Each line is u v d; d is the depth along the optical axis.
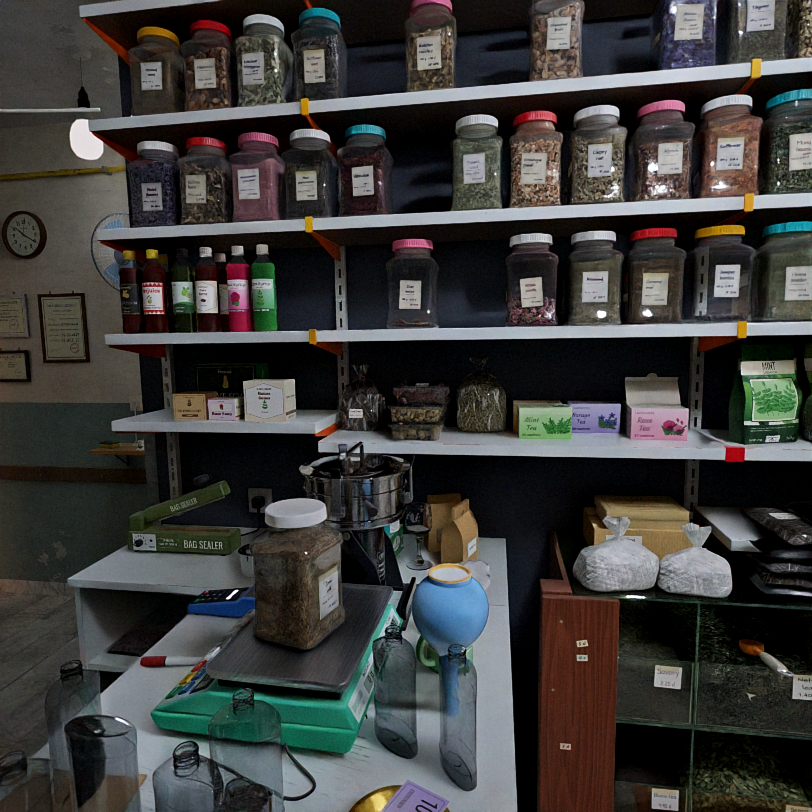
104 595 1.634
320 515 0.964
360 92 1.679
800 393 1.393
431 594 0.889
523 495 1.742
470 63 1.620
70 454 3.416
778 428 1.382
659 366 1.634
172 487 1.907
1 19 2.140
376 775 0.822
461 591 0.885
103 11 1.469
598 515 1.590
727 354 1.601
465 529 1.537
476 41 1.611
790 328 1.295
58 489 3.459
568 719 1.325
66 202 3.226
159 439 1.921
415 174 1.681
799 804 1.326
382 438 1.544
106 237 1.543
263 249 1.516
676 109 1.301
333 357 1.788
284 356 1.814
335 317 1.772
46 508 3.489
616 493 1.696
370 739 0.895
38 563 3.546
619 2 1.453
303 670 0.888
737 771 1.388
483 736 0.898
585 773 1.334
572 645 1.302
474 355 1.716
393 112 1.419
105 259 3.229
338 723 0.846
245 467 1.882
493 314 1.693
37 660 2.831
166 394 1.870
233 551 1.676
